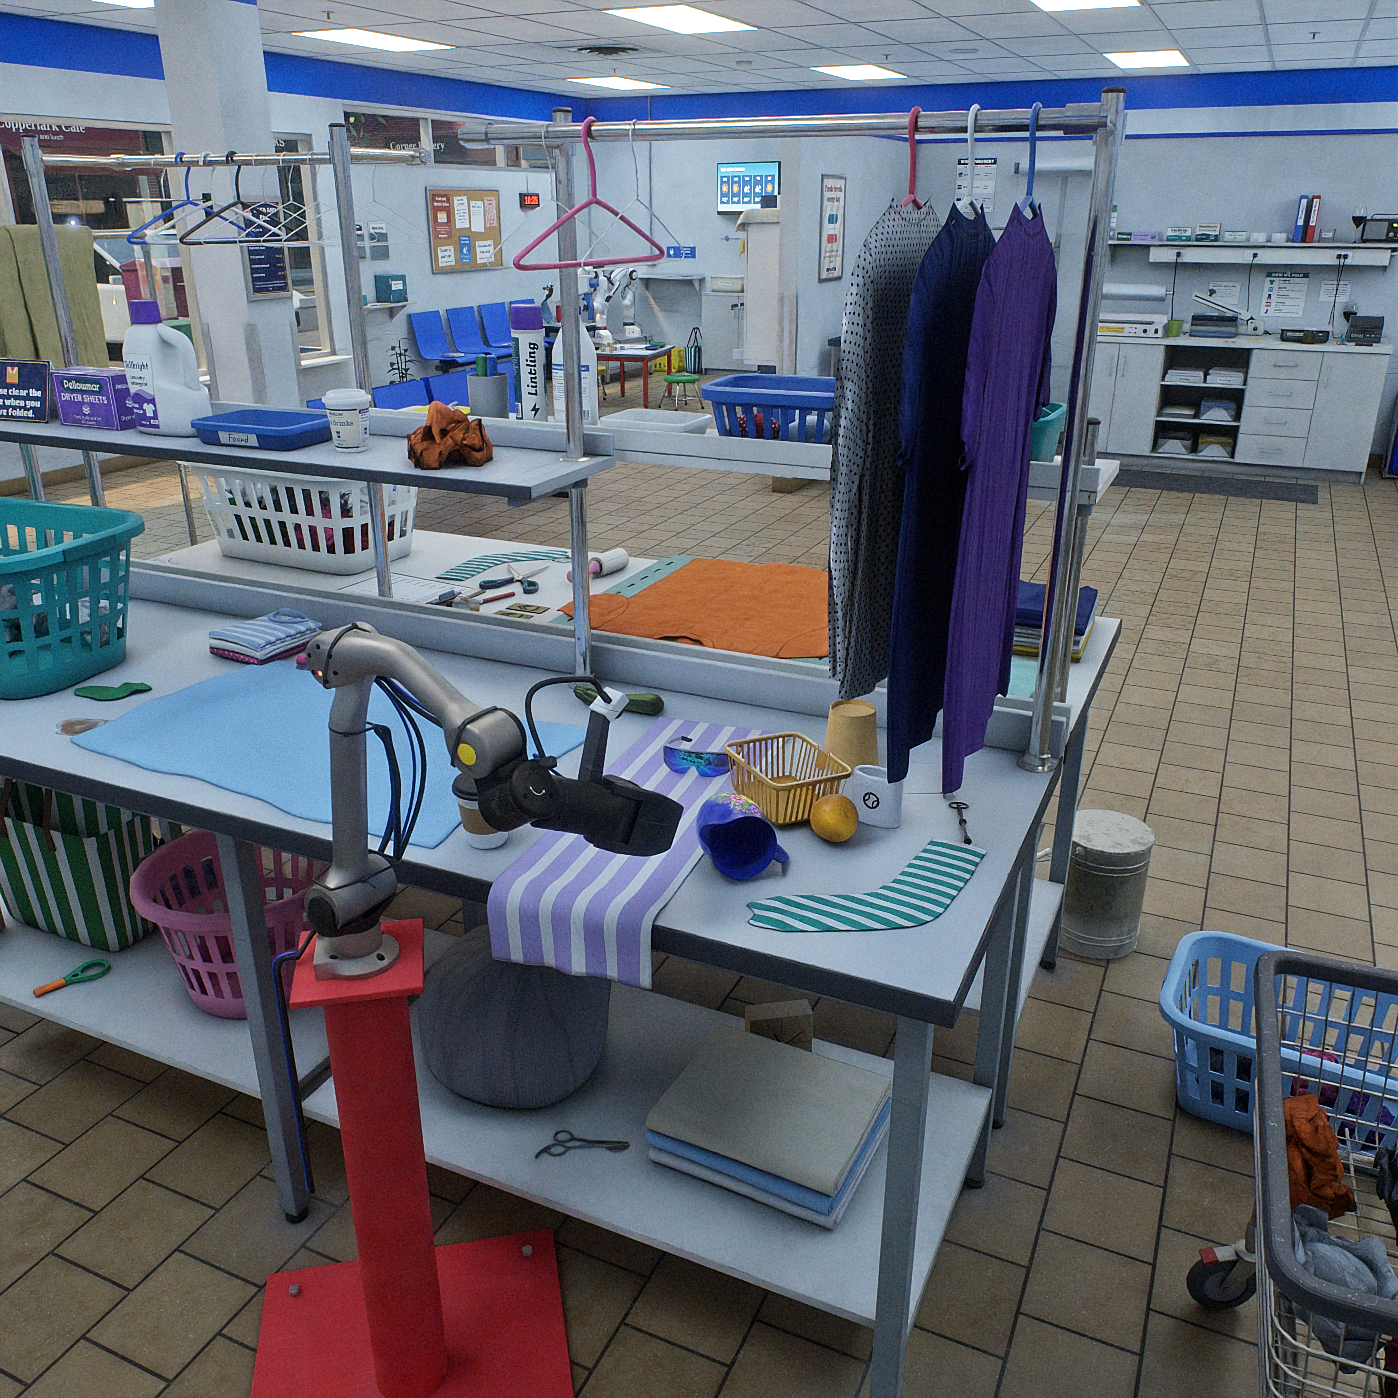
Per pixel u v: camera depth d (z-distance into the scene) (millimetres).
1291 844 3596
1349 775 4029
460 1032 2101
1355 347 7909
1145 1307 2087
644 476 8472
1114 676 4876
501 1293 2100
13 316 3152
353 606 2587
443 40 8684
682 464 2213
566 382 2120
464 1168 2053
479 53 9431
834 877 1677
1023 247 1465
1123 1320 2063
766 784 1768
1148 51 9302
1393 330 8396
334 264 10301
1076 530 1996
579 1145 2096
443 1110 2182
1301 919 3219
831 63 10121
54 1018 2444
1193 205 8643
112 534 2293
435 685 1393
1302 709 4556
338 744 1497
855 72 10754
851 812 1742
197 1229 2248
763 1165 1931
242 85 5327
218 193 5401
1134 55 9543
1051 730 2023
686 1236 1915
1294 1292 1325
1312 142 8220
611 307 14142
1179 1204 2302
